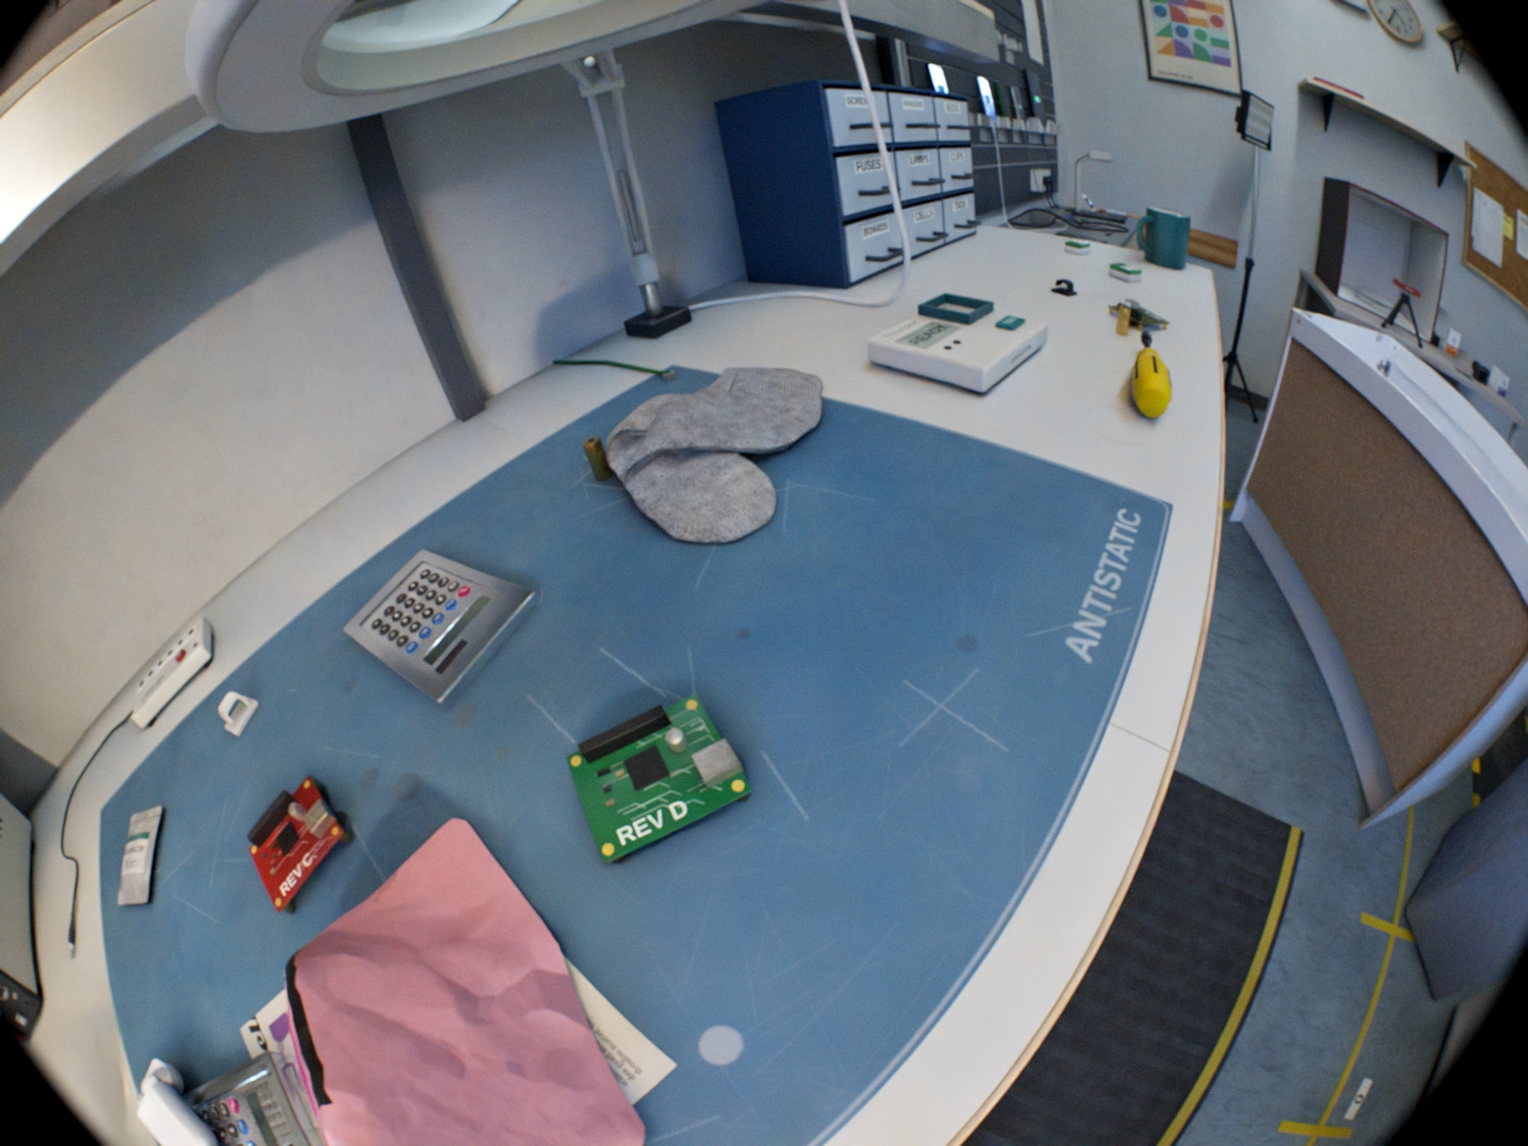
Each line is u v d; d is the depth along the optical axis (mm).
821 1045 111
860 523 285
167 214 219
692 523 295
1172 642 190
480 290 506
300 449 418
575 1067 100
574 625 263
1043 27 1247
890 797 172
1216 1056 373
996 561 246
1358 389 659
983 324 418
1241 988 454
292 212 321
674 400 354
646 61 505
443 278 469
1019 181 1410
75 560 232
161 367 274
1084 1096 438
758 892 154
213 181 242
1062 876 136
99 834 154
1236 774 794
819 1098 98
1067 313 491
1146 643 194
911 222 679
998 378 372
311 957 90
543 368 602
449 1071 76
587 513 337
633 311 663
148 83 72
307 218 335
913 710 196
